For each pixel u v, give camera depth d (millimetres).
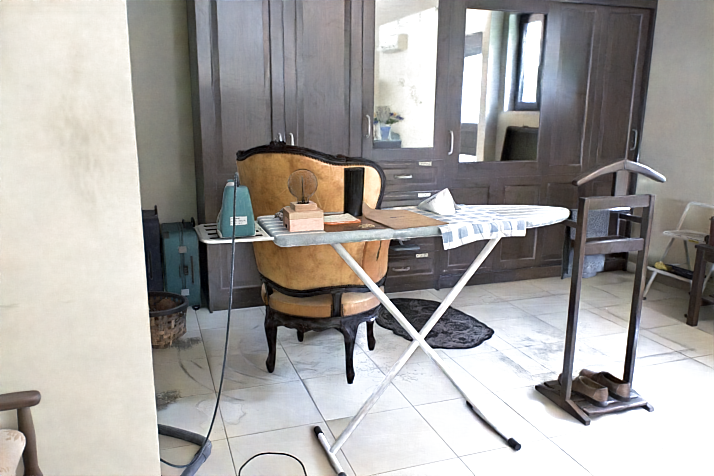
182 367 2929
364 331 3416
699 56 4008
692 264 4170
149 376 1436
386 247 2785
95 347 1379
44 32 1209
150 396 1448
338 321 2682
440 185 4010
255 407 2545
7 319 1303
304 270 2570
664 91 4296
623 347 3215
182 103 3954
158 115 3920
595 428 2401
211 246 3582
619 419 2468
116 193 1321
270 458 2177
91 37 1239
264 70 3464
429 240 4077
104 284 1355
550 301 3972
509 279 4411
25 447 1299
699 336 3380
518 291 4184
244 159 2520
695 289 3483
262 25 3405
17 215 1265
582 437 2331
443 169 3991
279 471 2100
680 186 4221
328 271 2569
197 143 3718
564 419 2465
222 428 2379
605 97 4356
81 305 1348
